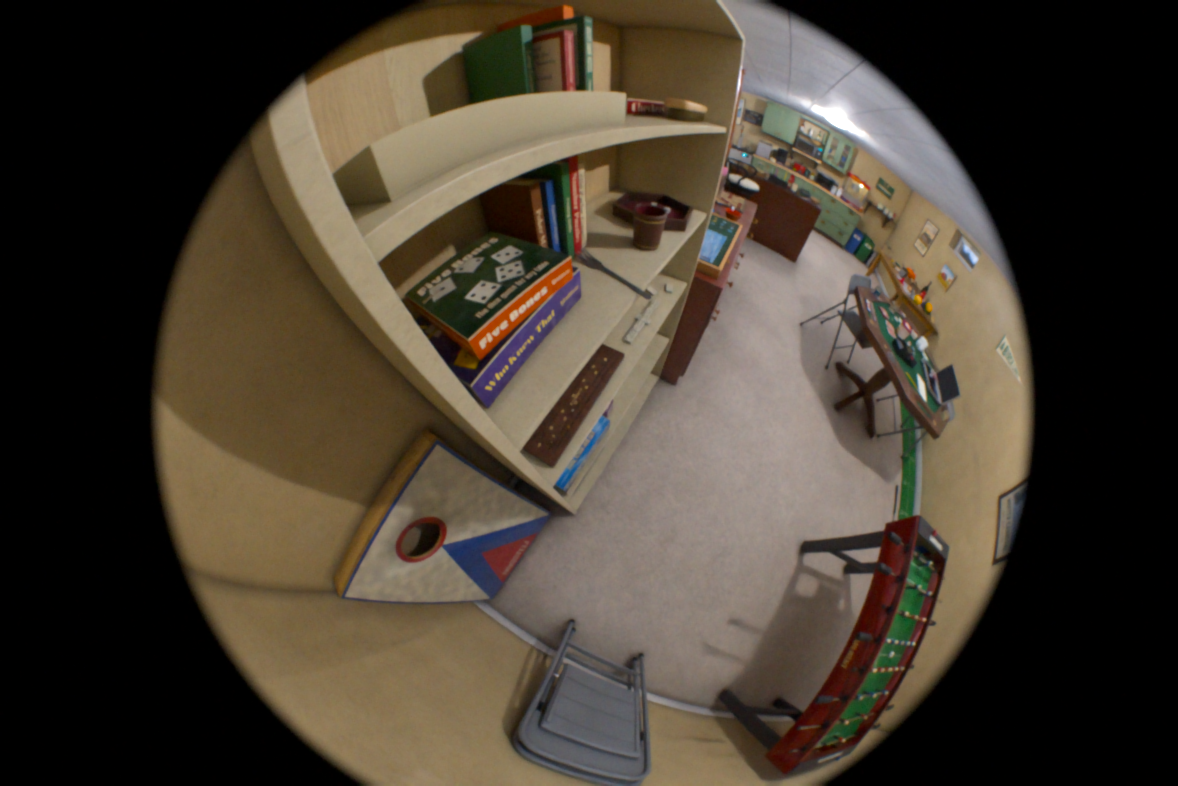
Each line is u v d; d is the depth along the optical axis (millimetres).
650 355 1265
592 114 166
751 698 768
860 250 2757
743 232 1204
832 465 1413
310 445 334
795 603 1045
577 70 176
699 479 1434
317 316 270
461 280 355
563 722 415
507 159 121
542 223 421
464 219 418
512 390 410
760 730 385
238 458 164
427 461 607
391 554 559
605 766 260
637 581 1206
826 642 849
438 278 364
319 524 382
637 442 1539
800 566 1149
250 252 97
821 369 1766
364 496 516
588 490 1340
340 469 424
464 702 393
